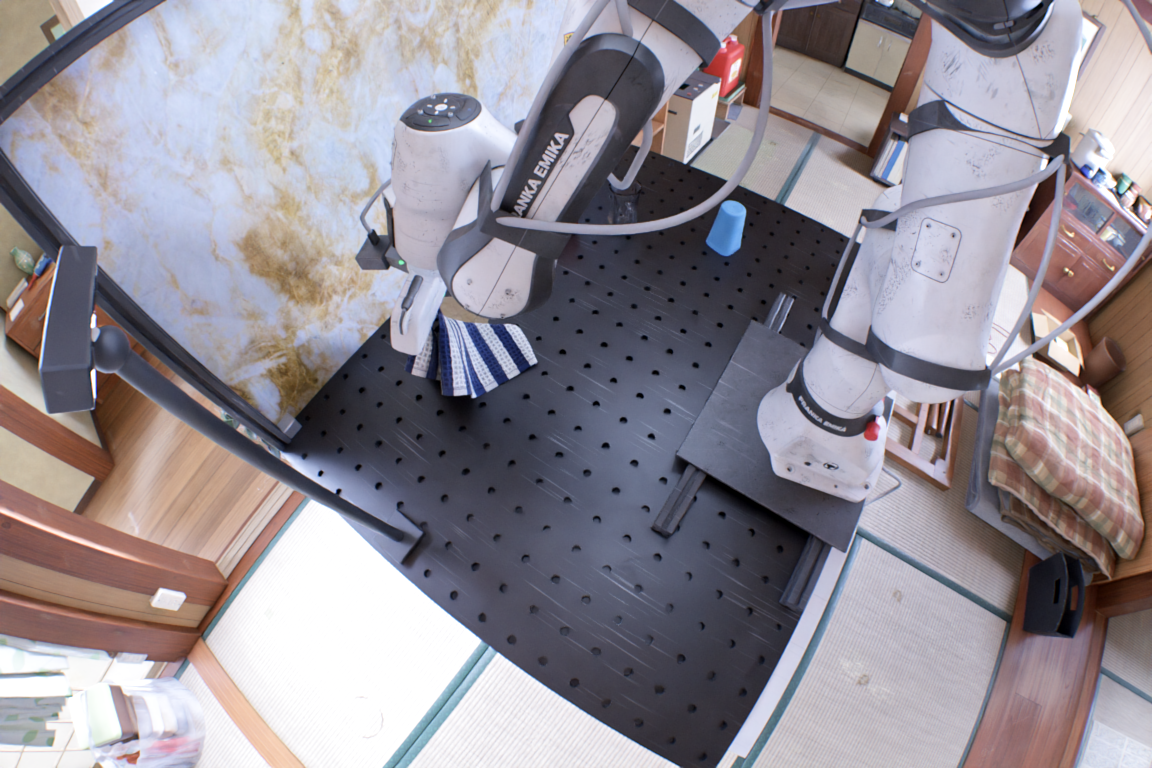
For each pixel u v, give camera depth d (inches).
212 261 17.87
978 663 41.50
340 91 19.11
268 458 12.69
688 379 28.83
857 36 117.77
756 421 25.64
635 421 27.46
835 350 17.78
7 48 24.66
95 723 25.49
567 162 10.14
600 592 22.49
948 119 8.07
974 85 6.87
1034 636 41.32
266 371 24.20
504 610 22.08
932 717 39.04
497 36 25.52
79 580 28.00
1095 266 61.83
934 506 54.27
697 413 27.60
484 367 29.40
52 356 4.53
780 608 21.47
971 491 54.09
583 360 29.74
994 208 8.59
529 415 27.84
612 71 8.28
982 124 7.32
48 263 48.66
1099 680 33.73
